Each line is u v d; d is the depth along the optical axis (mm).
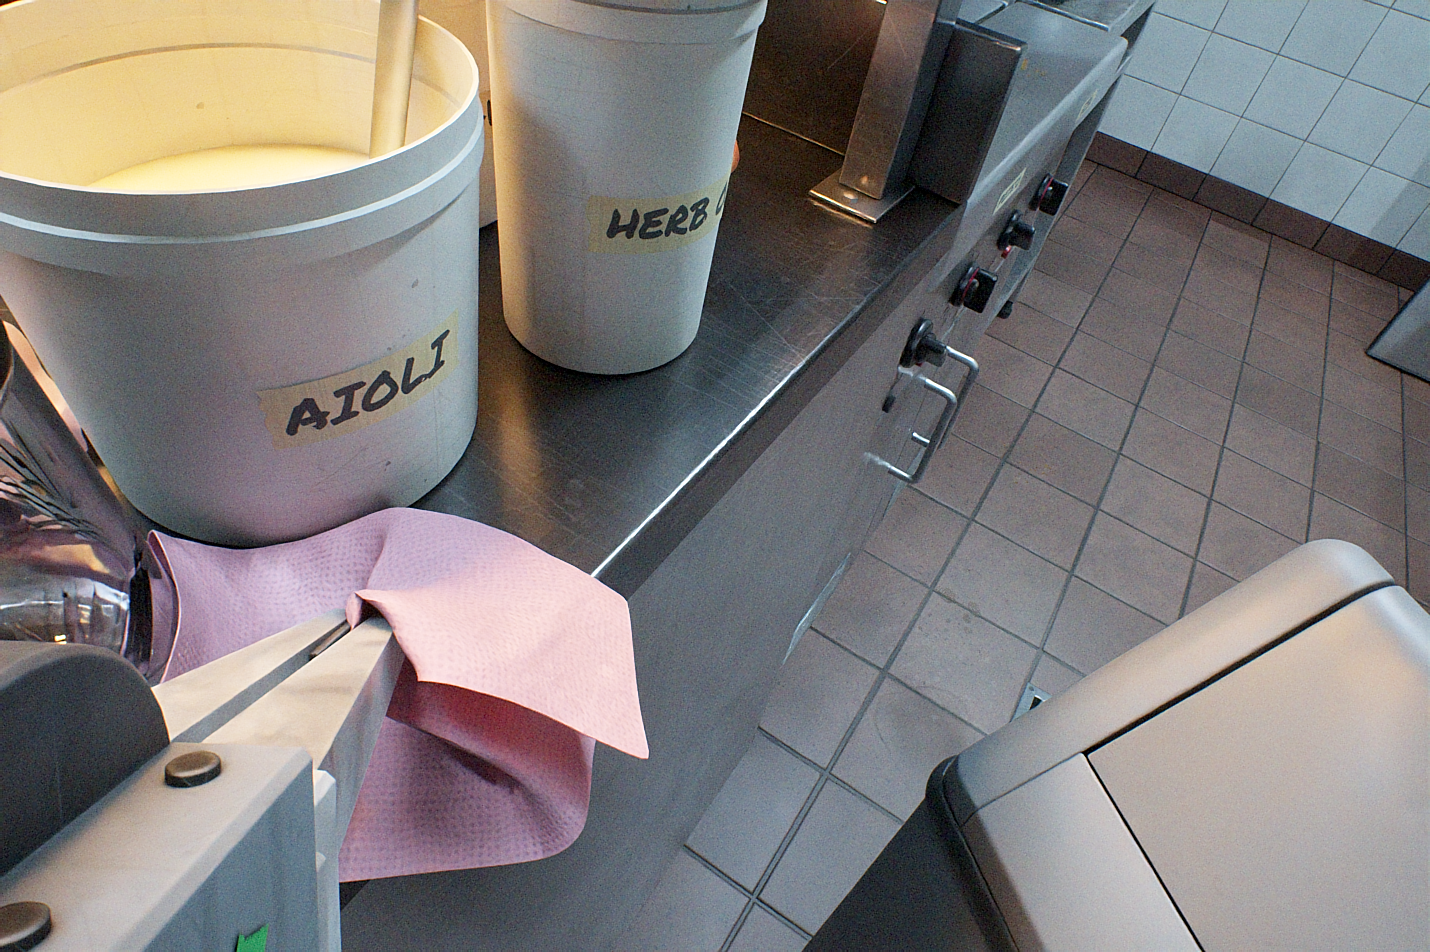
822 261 459
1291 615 465
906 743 1268
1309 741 438
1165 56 2682
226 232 192
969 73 484
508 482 314
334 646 197
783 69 544
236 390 224
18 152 247
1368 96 2456
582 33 260
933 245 510
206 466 244
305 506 266
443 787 236
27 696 83
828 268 454
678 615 426
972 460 1745
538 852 235
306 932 109
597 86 272
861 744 1256
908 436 1118
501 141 308
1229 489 1811
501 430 332
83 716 91
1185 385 2068
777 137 562
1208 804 455
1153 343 2182
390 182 211
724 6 267
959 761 552
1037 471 1754
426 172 221
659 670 448
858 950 725
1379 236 2631
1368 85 2443
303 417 239
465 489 308
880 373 586
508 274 350
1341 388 2178
